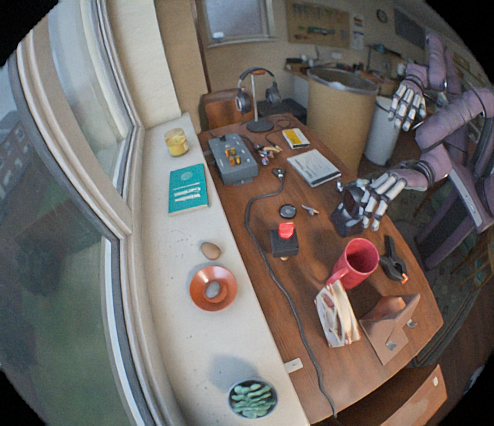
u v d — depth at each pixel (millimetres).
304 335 376
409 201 1547
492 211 265
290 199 592
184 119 842
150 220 523
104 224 361
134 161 609
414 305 265
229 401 228
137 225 485
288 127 820
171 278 425
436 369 193
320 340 368
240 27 1496
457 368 468
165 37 726
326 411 260
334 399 275
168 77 694
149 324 346
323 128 1415
